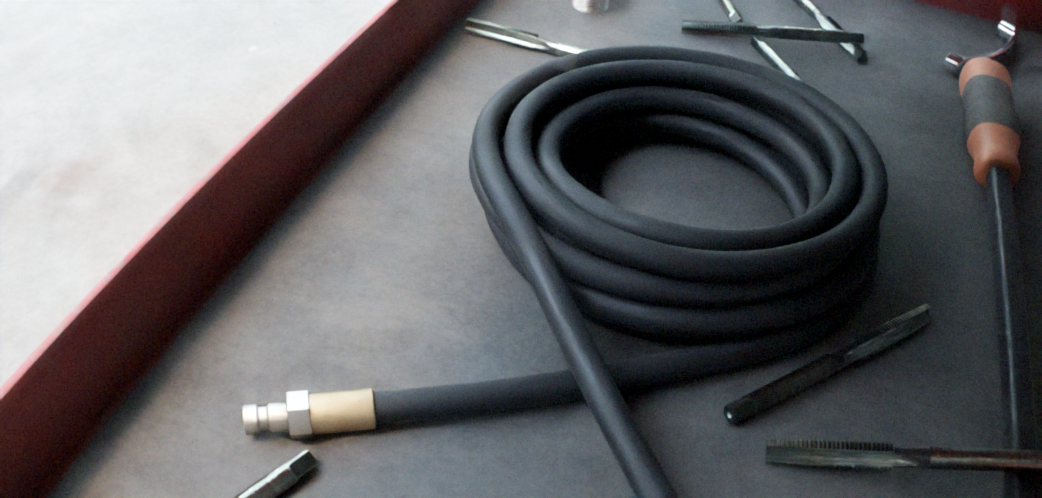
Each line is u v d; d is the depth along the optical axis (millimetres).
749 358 431
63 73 866
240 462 379
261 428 383
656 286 423
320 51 914
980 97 591
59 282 648
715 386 428
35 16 957
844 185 465
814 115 513
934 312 474
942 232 525
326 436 393
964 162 583
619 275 426
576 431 404
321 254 479
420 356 431
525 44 648
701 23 676
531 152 470
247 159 462
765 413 417
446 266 478
